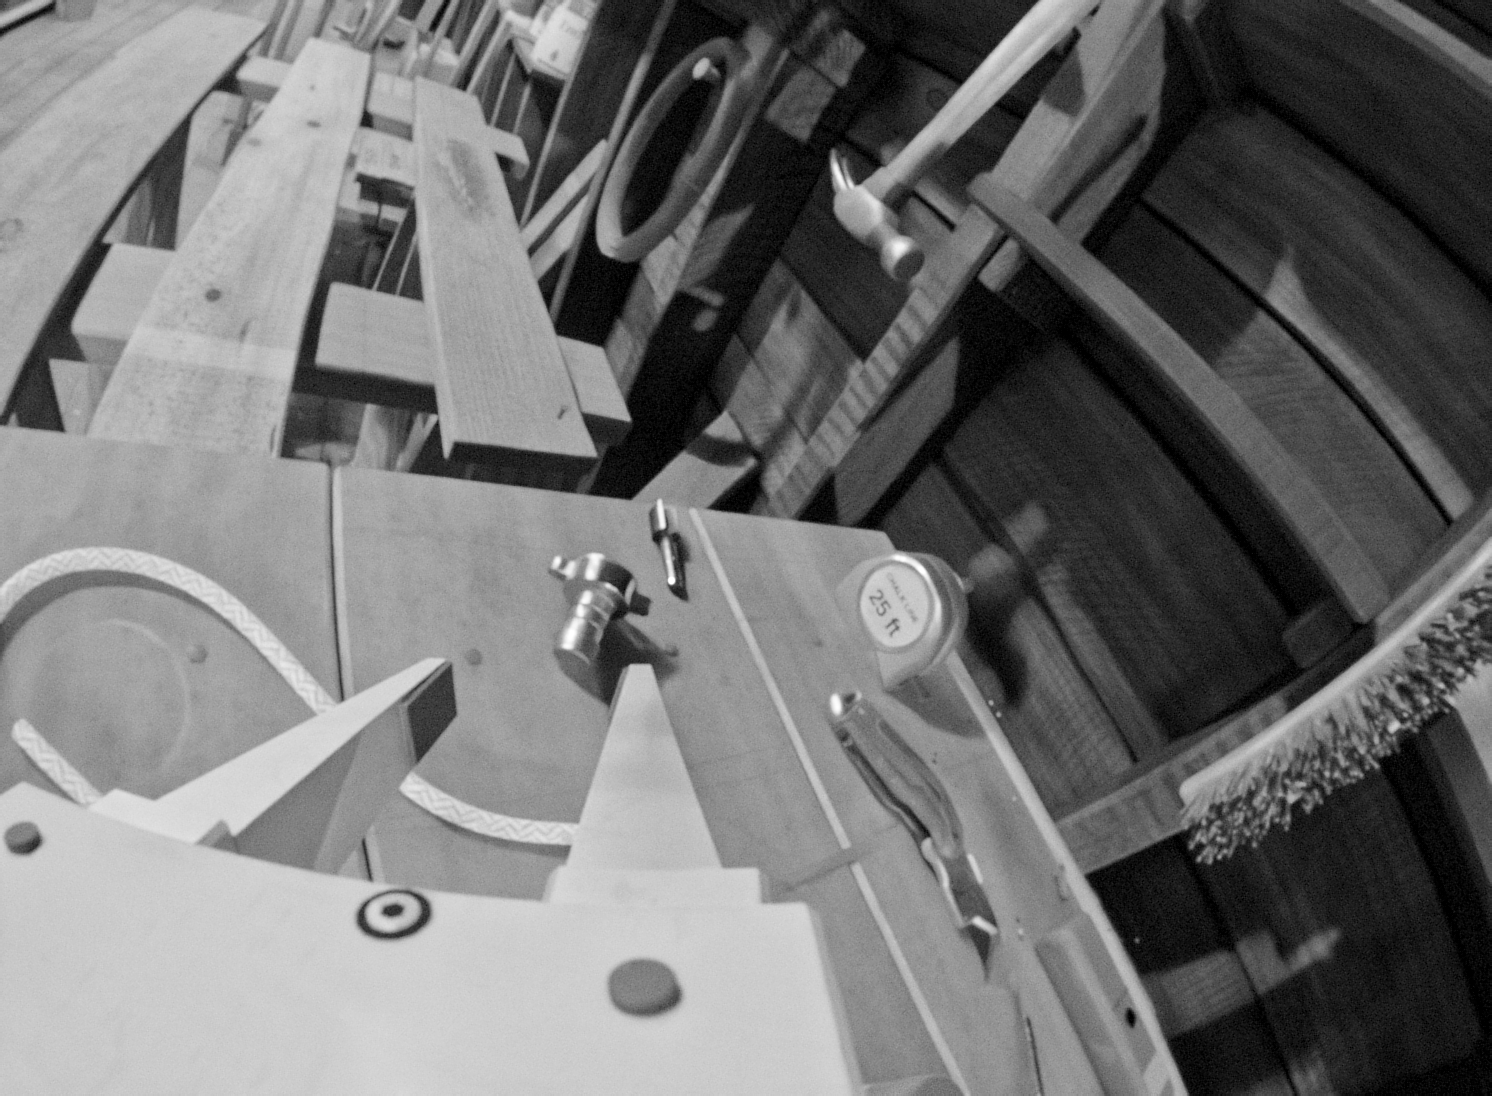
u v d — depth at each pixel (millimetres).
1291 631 290
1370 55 191
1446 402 274
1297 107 316
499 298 649
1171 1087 240
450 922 53
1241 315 404
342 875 162
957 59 600
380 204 1400
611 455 1083
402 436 1249
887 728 334
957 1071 227
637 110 996
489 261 689
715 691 310
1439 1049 193
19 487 150
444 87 1037
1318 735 186
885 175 403
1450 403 271
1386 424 316
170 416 329
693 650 320
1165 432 467
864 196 414
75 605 149
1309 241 347
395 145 1459
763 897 72
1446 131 175
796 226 847
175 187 882
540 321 666
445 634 243
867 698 375
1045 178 410
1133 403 508
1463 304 251
